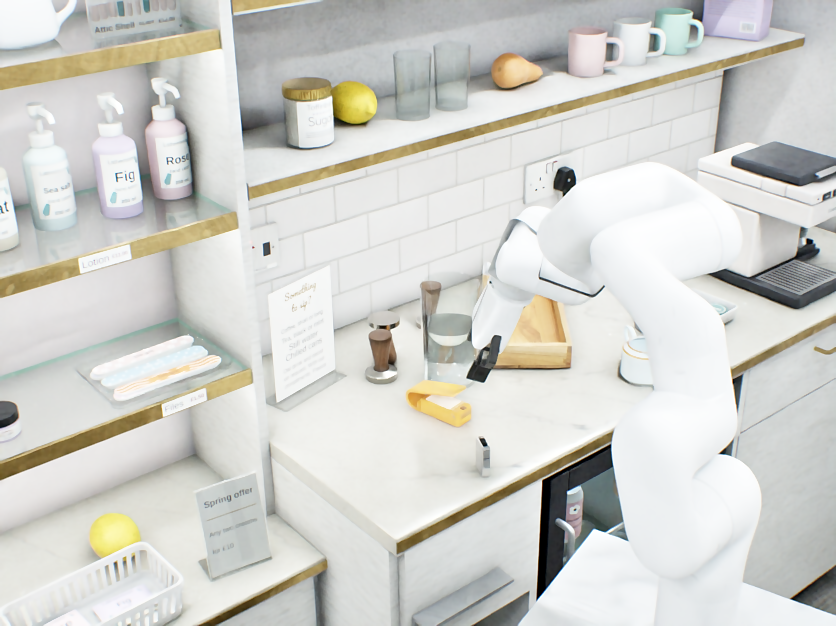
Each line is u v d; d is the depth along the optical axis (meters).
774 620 1.483
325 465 1.779
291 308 1.894
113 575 1.722
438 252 2.295
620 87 2.136
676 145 2.681
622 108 2.504
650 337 1.203
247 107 1.897
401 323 2.211
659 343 1.197
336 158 1.770
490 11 2.168
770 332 2.158
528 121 2.009
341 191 2.075
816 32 2.493
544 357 2.028
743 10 2.408
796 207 2.163
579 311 2.248
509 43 2.231
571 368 2.044
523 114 1.994
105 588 1.718
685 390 1.199
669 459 1.154
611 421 1.883
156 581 1.738
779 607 1.505
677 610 1.310
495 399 1.951
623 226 1.218
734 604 1.308
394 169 2.138
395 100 2.054
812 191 2.138
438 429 1.868
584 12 2.336
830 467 2.539
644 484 1.180
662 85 2.217
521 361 2.032
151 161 1.678
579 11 2.325
